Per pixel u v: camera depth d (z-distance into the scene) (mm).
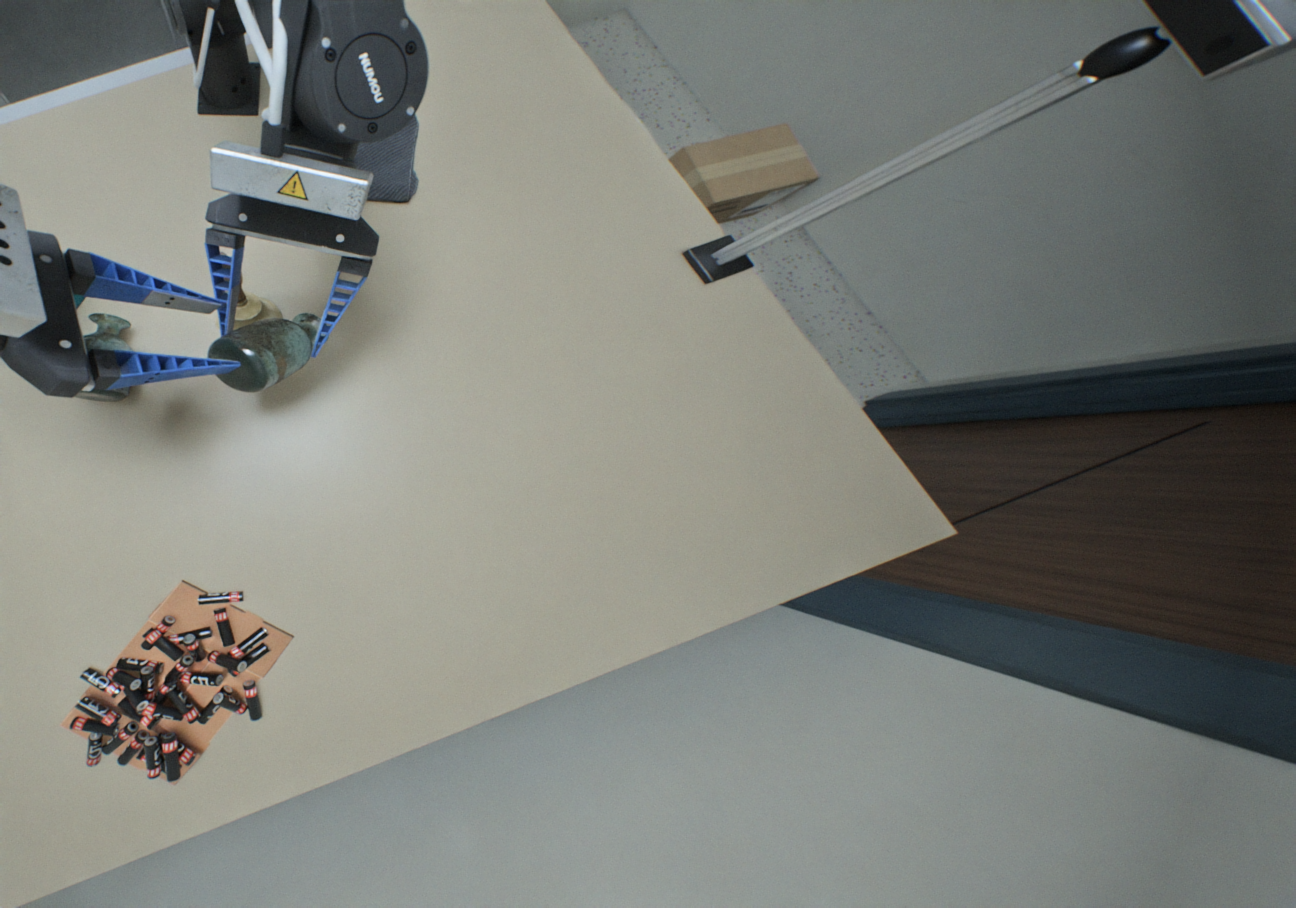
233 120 548
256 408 508
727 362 515
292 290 524
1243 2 221
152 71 558
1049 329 999
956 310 1108
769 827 338
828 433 506
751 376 514
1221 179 752
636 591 487
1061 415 901
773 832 334
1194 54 239
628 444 505
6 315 179
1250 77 692
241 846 506
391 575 488
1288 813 253
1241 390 719
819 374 514
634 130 548
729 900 305
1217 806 266
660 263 529
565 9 1283
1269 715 286
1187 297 837
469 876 383
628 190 539
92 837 458
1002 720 352
